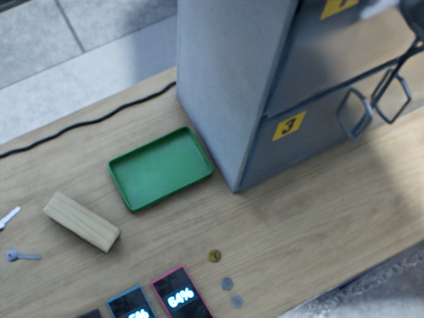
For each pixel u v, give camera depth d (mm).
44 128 946
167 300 857
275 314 862
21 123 1932
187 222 902
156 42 2024
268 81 596
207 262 884
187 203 911
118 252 888
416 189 920
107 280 875
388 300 1773
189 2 699
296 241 895
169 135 927
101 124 948
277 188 919
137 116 953
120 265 882
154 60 2004
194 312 853
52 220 901
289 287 874
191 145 936
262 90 614
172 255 887
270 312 863
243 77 647
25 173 923
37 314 860
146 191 913
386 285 1786
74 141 939
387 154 937
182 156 930
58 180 920
